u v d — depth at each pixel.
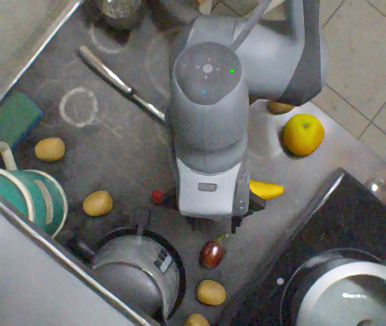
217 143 0.646
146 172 1.010
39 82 1.011
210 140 0.640
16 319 0.535
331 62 1.826
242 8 1.826
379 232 0.947
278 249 0.964
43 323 0.536
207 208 0.692
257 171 1.013
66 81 1.012
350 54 1.827
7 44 1.182
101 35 1.015
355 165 1.015
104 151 1.010
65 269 0.537
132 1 0.979
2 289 0.536
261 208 0.844
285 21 0.680
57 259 0.537
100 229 1.006
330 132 1.016
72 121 1.010
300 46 0.644
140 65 1.015
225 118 0.615
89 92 1.012
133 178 1.009
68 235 0.885
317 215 0.947
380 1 1.833
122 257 0.818
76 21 1.015
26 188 0.774
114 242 0.930
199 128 0.624
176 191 0.807
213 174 0.699
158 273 0.829
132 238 0.943
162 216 1.008
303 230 0.946
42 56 1.013
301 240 0.945
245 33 0.609
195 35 0.665
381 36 1.830
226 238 1.009
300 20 0.619
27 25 1.184
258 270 0.984
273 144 1.014
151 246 0.925
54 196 0.918
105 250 0.893
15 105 0.980
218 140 0.641
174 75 0.610
